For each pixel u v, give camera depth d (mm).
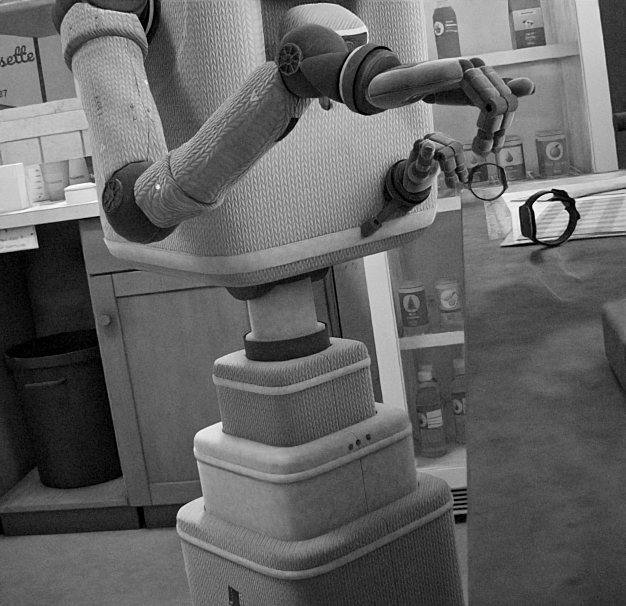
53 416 2813
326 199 1382
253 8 1310
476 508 354
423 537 1515
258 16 1330
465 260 881
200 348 2611
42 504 2747
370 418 1548
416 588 1506
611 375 486
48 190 2911
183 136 1305
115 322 2627
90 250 2612
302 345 1515
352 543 1427
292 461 1425
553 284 723
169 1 1296
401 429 1543
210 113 1278
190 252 1346
